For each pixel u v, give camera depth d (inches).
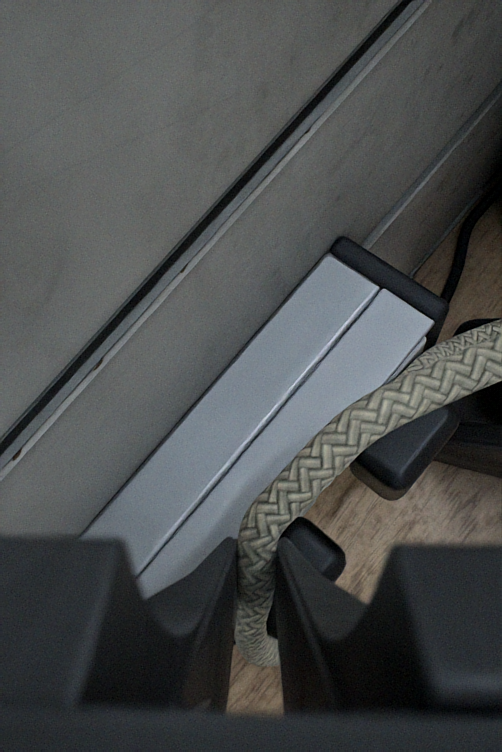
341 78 6.14
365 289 8.19
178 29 3.90
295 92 5.40
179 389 7.50
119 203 4.49
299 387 7.96
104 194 4.31
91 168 4.06
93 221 4.40
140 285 5.46
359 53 6.19
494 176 14.14
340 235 8.53
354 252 8.32
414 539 12.23
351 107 6.40
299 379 7.99
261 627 6.10
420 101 7.76
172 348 6.65
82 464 6.70
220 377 8.18
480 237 13.81
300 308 8.26
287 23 4.71
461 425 10.75
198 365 7.49
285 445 7.77
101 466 7.12
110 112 3.88
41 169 3.74
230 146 5.14
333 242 8.48
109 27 3.49
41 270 4.29
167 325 6.24
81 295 4.82
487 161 12.53
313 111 6.08
